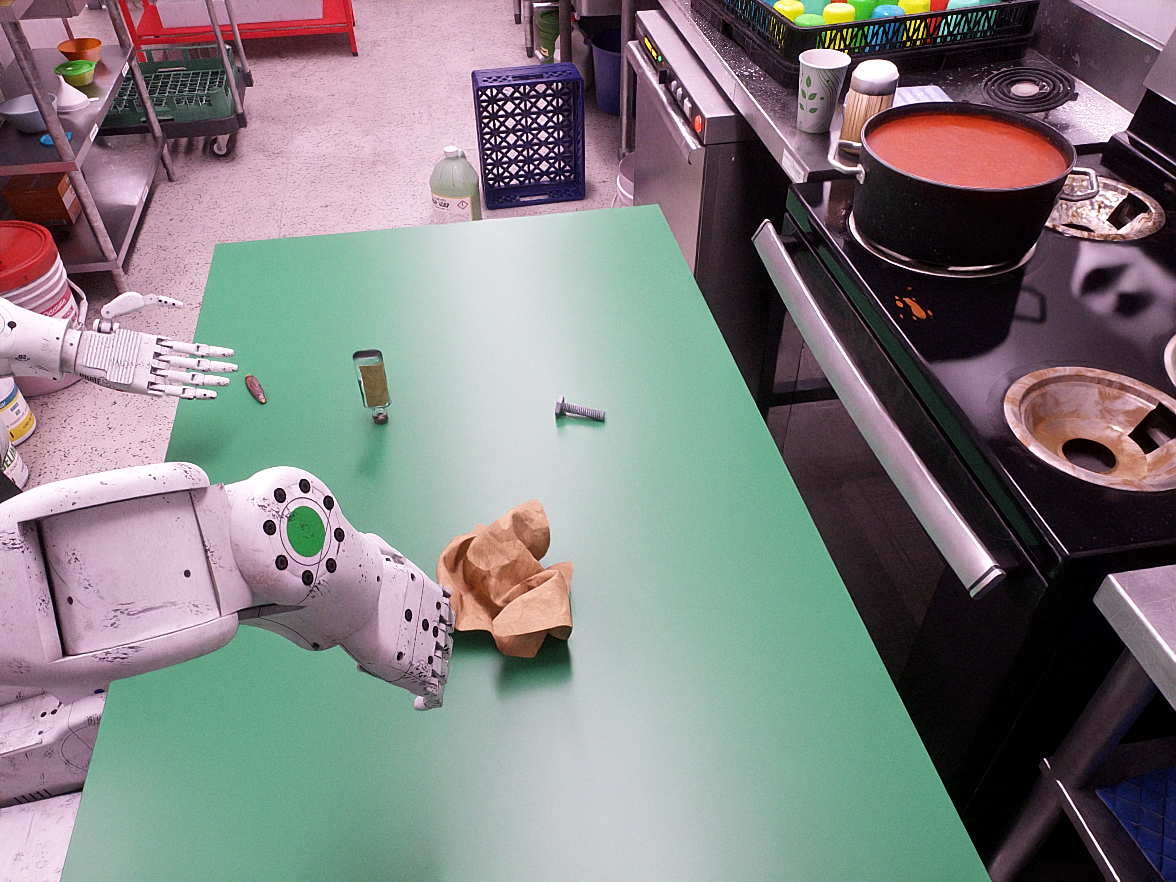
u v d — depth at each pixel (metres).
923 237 1.160
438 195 2.943
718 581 1.078
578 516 1.156
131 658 0.423
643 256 1.620
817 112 1.466
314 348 1.423
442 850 0.848
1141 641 0.795
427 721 0.945
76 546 0.429
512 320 1.477
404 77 4.086
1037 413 1.027
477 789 0.890
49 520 0.434
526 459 1.235
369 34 4.490
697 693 0.967
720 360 1.395
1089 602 0.903
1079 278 1.185
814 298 1.343
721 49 1.775
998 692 1.000
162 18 4.072
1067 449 1.044
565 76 2.957
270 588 0.483
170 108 3.317
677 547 1.117
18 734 1.183
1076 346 1.078
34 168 2.416
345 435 1.273
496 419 1.296
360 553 0.546
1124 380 1.024
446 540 1.128
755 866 0.836
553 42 4.006
